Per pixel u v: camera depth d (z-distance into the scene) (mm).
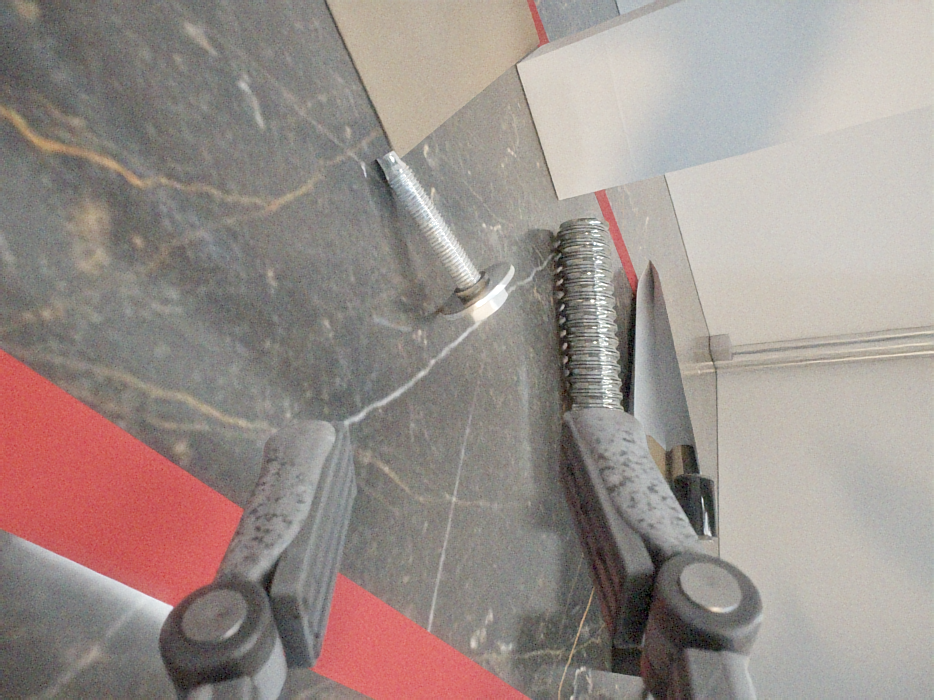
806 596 674
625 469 88
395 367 199
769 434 814
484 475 244
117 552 114
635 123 317
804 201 683
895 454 727
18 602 100
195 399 133
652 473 89
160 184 131
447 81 251
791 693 625
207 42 146
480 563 233
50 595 104
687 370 691
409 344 208
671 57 295
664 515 81
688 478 361
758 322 846
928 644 601
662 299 483
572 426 100
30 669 100
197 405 133
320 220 175
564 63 314
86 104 119
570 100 323
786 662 643
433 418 216
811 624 655
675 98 304
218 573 74
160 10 136
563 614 299
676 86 301
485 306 217
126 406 119
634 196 546
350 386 178
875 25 262
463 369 238
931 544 653
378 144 204
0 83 106
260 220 155
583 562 331
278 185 162
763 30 277
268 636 67
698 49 290
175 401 129
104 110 122
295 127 170
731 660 62
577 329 327
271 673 68
